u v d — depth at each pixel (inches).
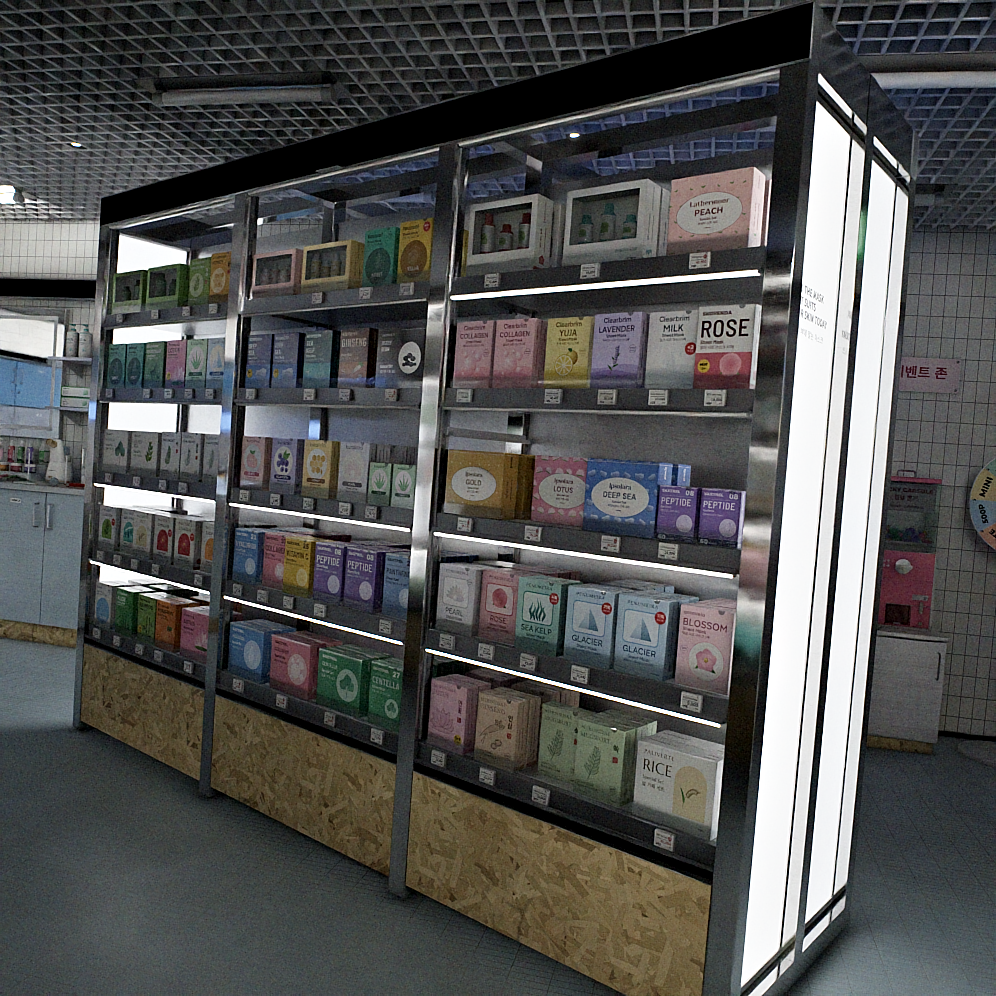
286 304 108.71
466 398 89.23
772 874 79.49
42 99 139.83
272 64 120.05
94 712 136.56
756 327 71.48
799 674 80.54
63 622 192.36
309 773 103.59
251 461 113.55
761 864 77.15
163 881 94.13
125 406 142.16
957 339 172.03
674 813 74.90
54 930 83.05
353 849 98.59
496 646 86.84
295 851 103.71
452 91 124.93
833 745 90.05
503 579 88.05
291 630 114.55
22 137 157.36
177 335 148.20
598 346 80.51
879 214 87.87
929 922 97.09
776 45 69.03
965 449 172.13
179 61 121.02
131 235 139.80
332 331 103.92
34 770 122.30
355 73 122.55
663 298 89.72
